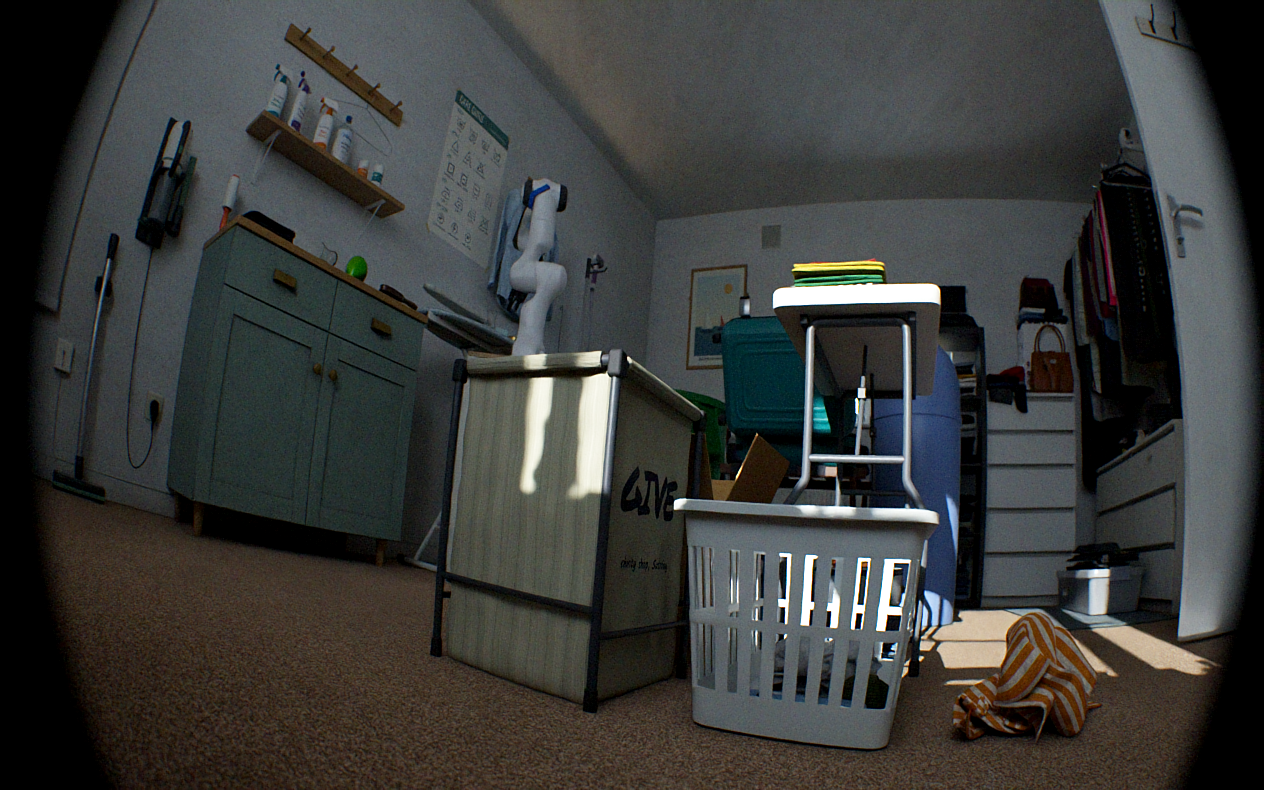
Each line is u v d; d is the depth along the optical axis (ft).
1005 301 12.218
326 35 6.781
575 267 13.232
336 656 2.492
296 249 5.467
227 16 5.123
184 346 5.131
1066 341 10.519
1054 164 10.565
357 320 6.376
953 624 7.335
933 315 4.218
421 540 9.045
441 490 9.502
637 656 3.142
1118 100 7.817
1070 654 2.140
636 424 3.140
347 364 6.277
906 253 13.617
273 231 5.246
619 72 11.353
